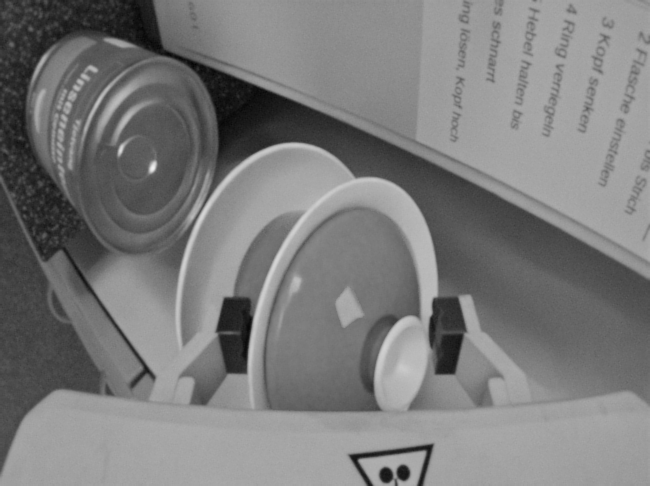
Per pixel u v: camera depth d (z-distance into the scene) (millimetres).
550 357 285
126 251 246
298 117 519
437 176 427
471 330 136
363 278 148
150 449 100
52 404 109
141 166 239
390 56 176
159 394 122
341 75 201
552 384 271
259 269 166
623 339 285
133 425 105
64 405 109
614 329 292
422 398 278
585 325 298
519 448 96
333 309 142
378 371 138
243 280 175
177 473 96
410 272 168
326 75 207
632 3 102
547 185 151
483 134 162
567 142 138
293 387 141
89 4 276
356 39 184
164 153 250
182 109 250
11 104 252
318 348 141
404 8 161
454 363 143
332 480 95
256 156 180
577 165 139
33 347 1185
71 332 1297
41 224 299
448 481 92
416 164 442
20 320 1123
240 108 547
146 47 328
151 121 235
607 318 299
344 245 148
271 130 505
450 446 98
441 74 163
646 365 268
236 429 105
